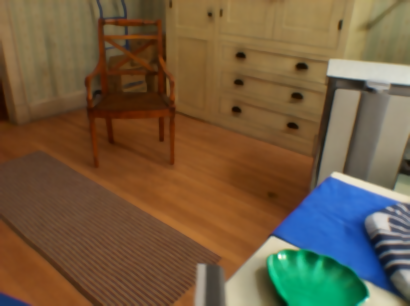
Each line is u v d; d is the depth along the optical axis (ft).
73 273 5.296
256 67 9.388
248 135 10.266
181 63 11.093
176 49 11.012
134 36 8.236
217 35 9.855
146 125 10.815
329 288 1.559
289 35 8.529
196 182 7.864
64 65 11.074
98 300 4.870
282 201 7.293
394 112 5.003
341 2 7.559
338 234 1.924
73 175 7.896
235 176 8.164
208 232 6.315
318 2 7.888
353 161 5.434
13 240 5.956
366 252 1.801
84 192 7.306
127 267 5.462
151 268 5.460
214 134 10.357
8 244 5.864
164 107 7.810
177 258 5.673
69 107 11.578
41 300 4.878
